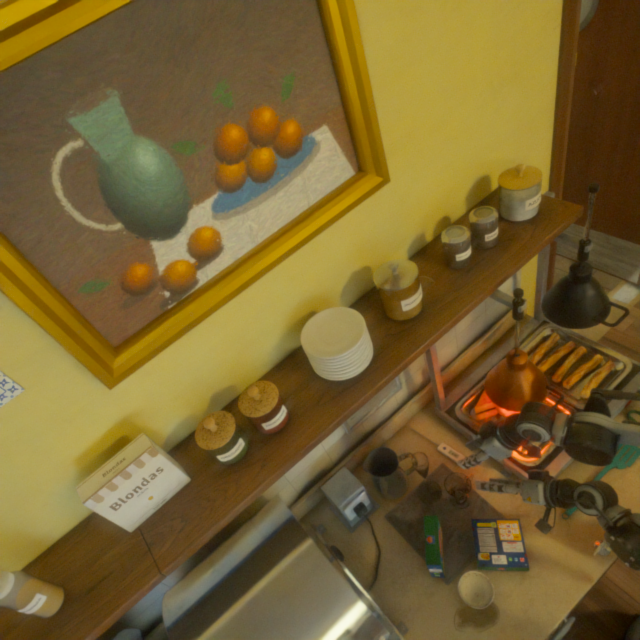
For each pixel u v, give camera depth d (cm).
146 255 83.3
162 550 94.7
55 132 66.5
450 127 112.9
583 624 184.9
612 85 215.4
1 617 96.2
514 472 142.1
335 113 91.5
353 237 112.0
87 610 91.5
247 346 109.2
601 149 238.8
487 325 173.2
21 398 83.6
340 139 95.2
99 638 129.7
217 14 71.2
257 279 97.0
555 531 131.5
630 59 203.1
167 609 108.7
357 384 106.1
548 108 131.6
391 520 147.0
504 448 104.1
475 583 128.7
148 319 89.7
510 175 119.1
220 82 76.2
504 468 145.6
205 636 100.1
